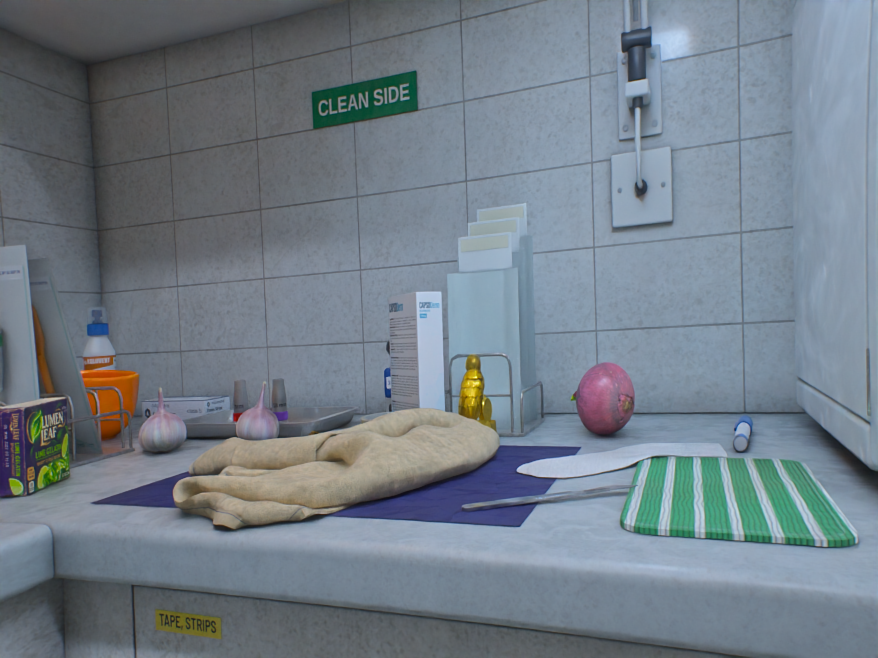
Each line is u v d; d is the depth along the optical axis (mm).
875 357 482
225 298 1244
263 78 1193
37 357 844
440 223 1081
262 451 653
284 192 1187
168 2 1105
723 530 435
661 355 964
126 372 1098
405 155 1099
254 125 1204
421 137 1087
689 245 945
